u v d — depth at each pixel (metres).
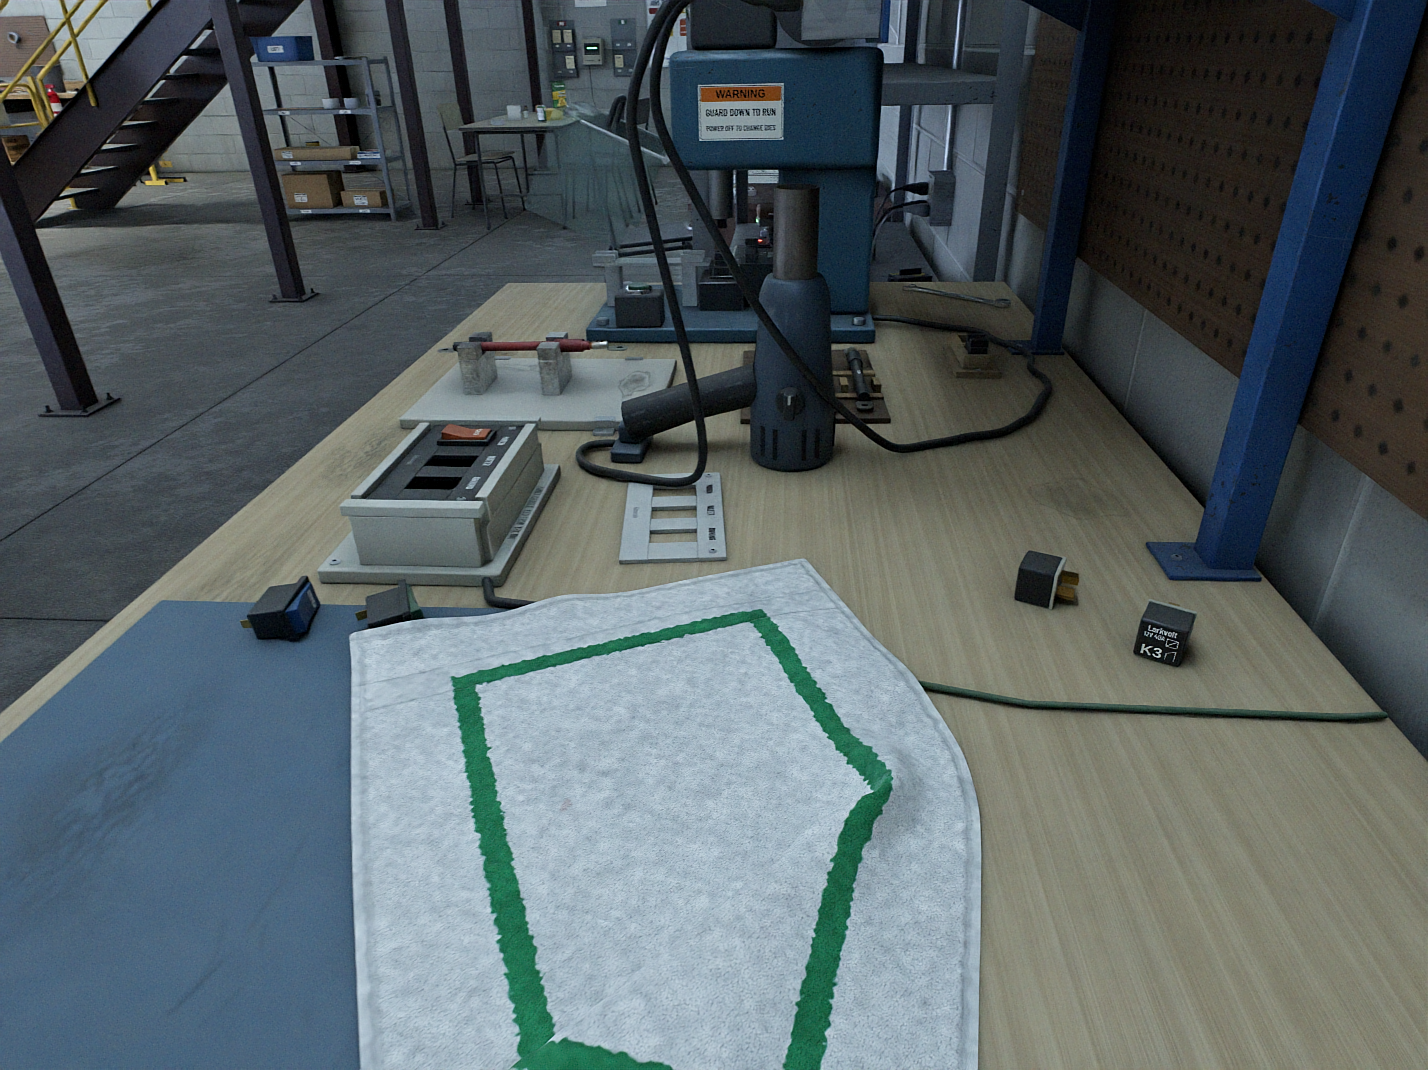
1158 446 0.875
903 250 2.318
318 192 7.433
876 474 0.796
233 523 0.738
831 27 0.546
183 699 0.533
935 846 0.425
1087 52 0.938
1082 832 0.434
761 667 0.545
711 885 0.405
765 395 0.781
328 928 0.391
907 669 0.537
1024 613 0.600
